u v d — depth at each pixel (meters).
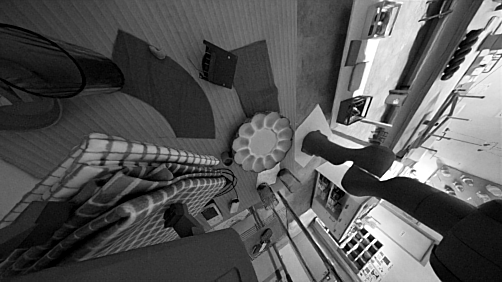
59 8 0.162
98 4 0.173
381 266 2.960
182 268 0.080
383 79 2.039
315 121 0.713
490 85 1.710
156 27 0.207
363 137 2.769
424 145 2.104
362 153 0.500
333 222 2.425
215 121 0.324
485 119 1.826
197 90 0.273
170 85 0.248
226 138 0.361
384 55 1.757
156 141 0.282
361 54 1.292
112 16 0.183
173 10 0.207
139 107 0.243
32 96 0.179
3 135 0.186
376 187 0.422
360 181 0.470
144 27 0.201
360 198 1.752
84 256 0.074
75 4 0.166
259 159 0.452
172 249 0.085
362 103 1.546
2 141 0.188
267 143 0.432
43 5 0.156
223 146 0.369
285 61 0.337
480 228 0.207
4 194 0.190
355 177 0.493
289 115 0.434
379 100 2.312
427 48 2.054
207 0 0.219
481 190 2.057
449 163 2.276
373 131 2.881
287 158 0.544
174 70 0.240
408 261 2.997
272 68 0.329
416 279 2.752
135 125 0.252
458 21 0.642
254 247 0.683
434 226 0.296
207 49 0.233
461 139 2.071
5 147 0.192
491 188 1.925
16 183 0.204
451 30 0.667
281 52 0.321
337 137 2.217
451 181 2.313
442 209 0.289
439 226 0.286
